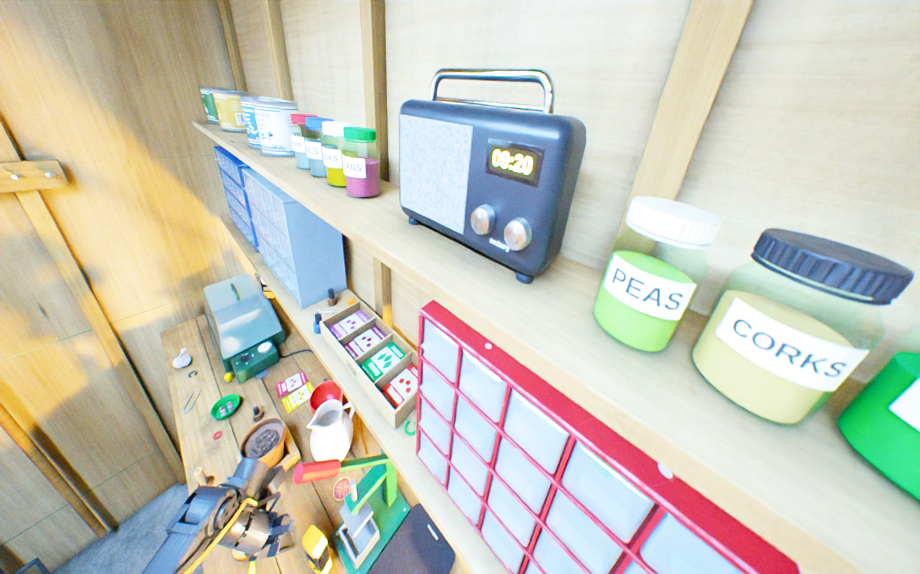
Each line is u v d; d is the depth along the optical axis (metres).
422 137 0.342
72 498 1.153
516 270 0.335
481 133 0.284
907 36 0.204
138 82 1.057
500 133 0.270
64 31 0.905
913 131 0.211
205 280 1.409
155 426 1.386
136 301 1.227
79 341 1.126
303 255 0.782
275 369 1.181
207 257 1.388
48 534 1.215
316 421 0.856
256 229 0.997
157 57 1.076
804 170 0.251
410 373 0.651
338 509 0.805
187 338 1.273
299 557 0.715
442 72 0.342
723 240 0.299
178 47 1.112
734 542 0.199
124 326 1.219
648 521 0.233
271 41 0.882
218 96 0.957
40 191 0.954
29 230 0.960
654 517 0.227
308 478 0.472
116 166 1.072
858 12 0.214
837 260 0.151
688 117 0.267
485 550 0.417
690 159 0.301
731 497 0.155
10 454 1.067
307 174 0.615
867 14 0.212
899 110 0.213
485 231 0.294
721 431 0.179
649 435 0.178
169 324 1.343
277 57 0.893
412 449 0.528
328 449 0.838
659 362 0.227
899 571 0.128
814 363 0.162
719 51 0.244
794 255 0.164
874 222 0.233
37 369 1.060
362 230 0.390
